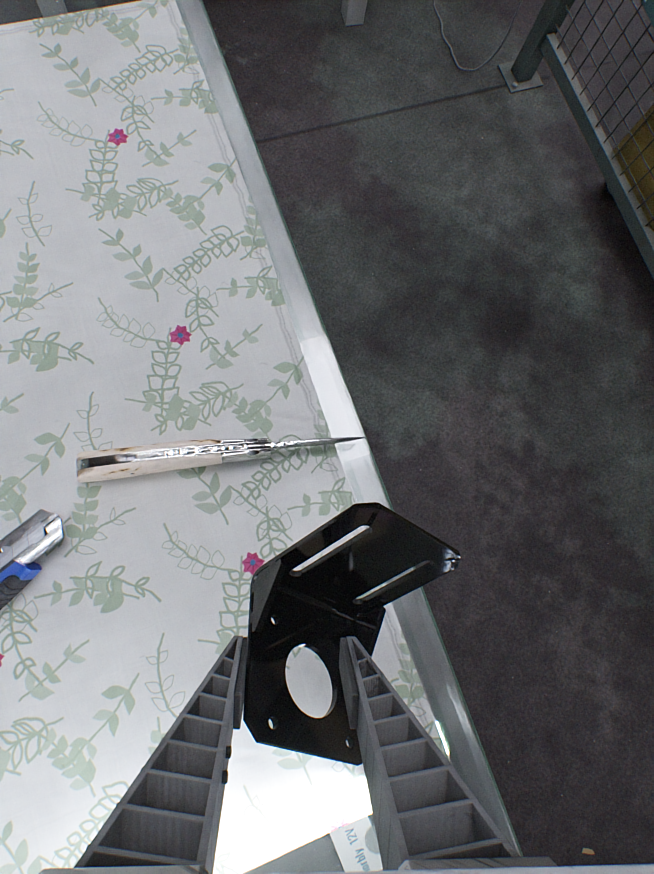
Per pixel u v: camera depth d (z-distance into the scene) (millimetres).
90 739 304
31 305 352
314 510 344
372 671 161
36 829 292
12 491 327
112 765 303
